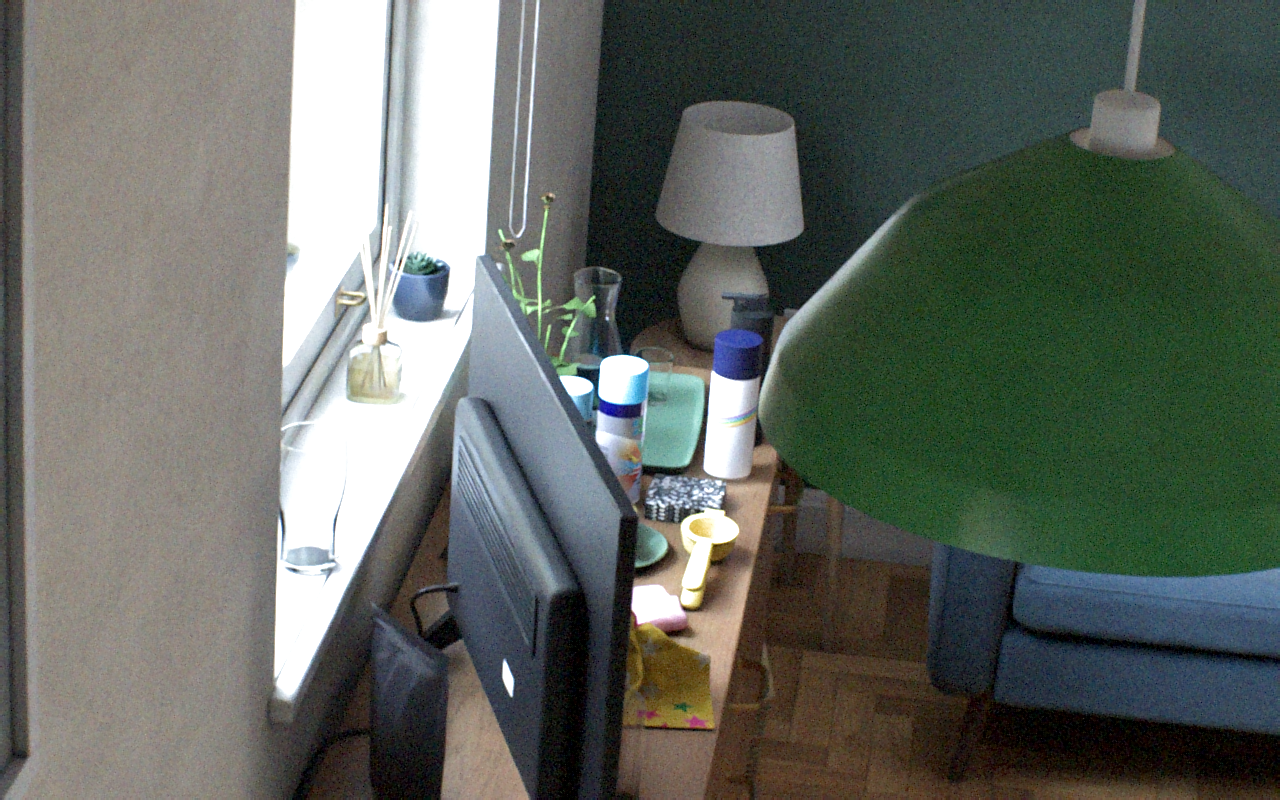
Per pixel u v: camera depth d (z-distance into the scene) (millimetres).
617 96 5617
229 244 2797
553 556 3196
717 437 4221
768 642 5547
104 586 2485
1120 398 1613
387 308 3928
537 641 3183
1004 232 1670
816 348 1723
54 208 2215
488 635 3429
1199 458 1610
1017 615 4931
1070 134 1721
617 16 5558
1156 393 1615
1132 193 1670
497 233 4535
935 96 5538
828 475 1679
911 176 5602
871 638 5588
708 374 4597
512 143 4582
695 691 3655
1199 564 1610
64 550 2350
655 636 3633
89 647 2457
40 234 2188
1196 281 1640
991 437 1622
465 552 3542
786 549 5745
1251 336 1637
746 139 5236
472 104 4339
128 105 2386
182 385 2678
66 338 2289
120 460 2492
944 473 1626
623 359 4112
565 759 3199
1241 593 4876
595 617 3093
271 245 2978
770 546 4594
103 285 2377
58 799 2408
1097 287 1633
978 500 1618
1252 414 1626
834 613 5491
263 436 3045
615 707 3066
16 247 2076
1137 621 4886
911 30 5496
